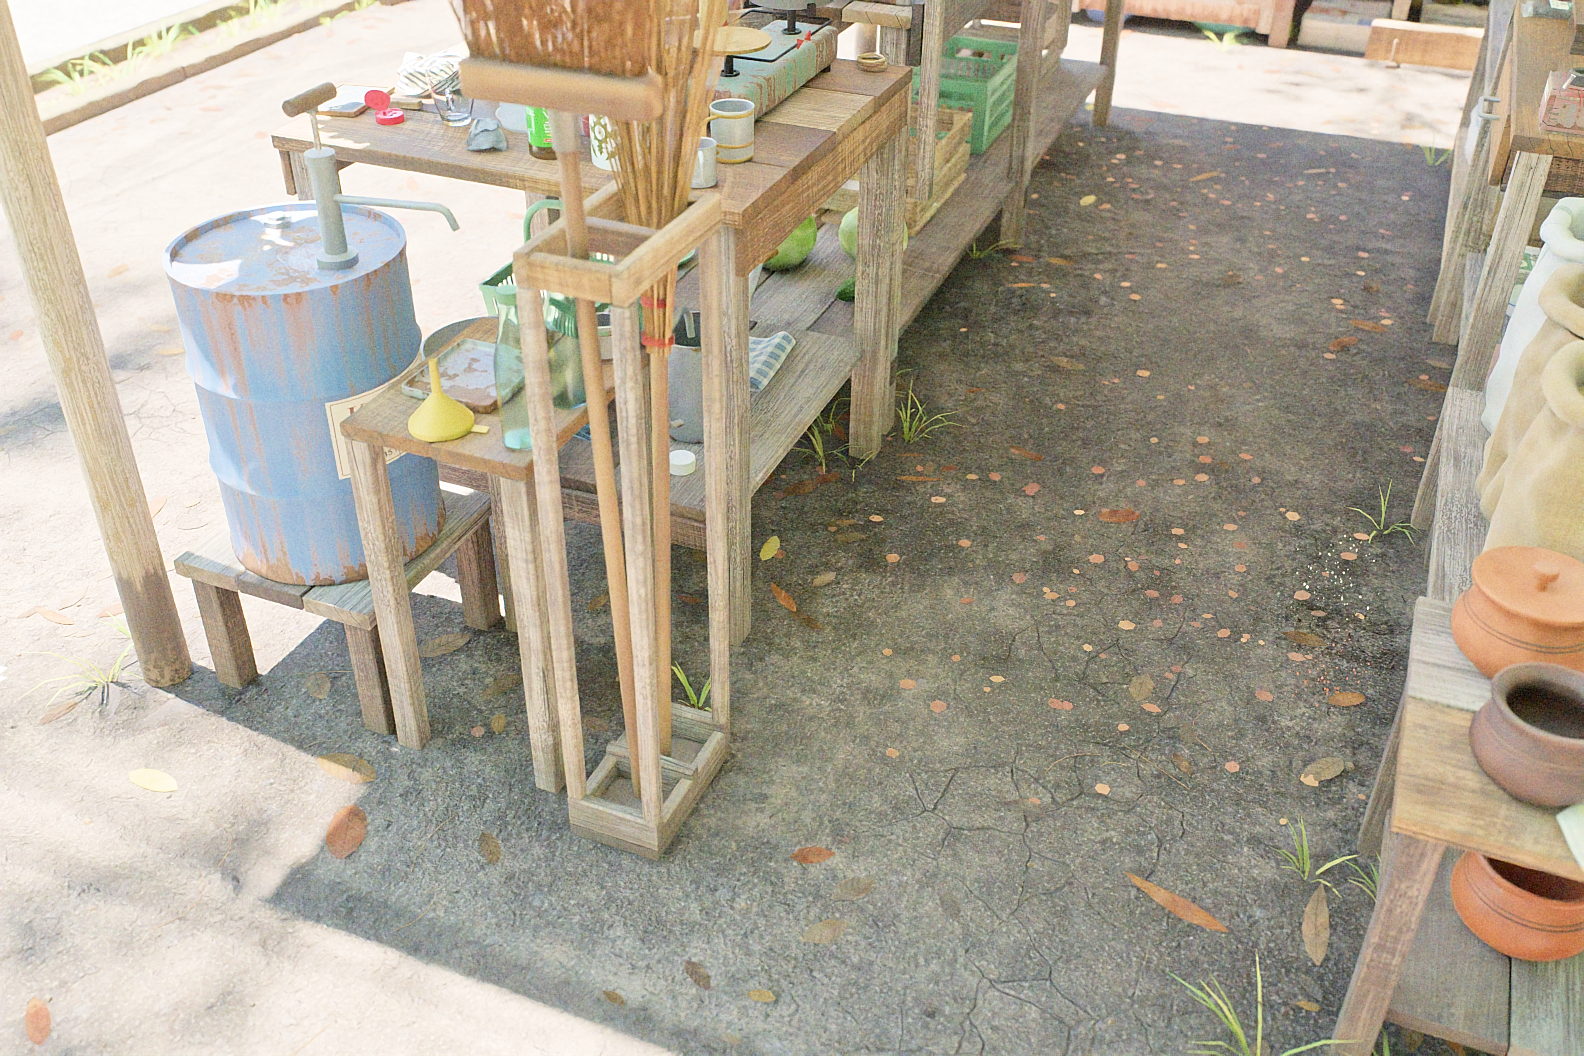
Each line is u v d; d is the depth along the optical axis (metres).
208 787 2.327
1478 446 2.558
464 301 3.794
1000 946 2.077
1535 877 2.005
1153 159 4.689
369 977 2.025
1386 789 2.151
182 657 2.518
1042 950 2.071
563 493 2.612
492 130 2.346
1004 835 2.253
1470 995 1.890
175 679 2.520
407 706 2.352
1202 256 4.063
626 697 2.140
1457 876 1.949
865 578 2.804
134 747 2.402
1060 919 2.118
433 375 2.021
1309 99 5.198
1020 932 2.098
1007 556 2.867
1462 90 5.294
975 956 2.062
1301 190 4.476
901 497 3.039
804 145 2.388
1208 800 2.319
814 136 2.424
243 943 2.072
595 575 2.806
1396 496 3.056
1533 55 2.898
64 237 2.095
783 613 2.711
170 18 5.701
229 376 2.137
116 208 4.294
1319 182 4.527
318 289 2.070
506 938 2.082
